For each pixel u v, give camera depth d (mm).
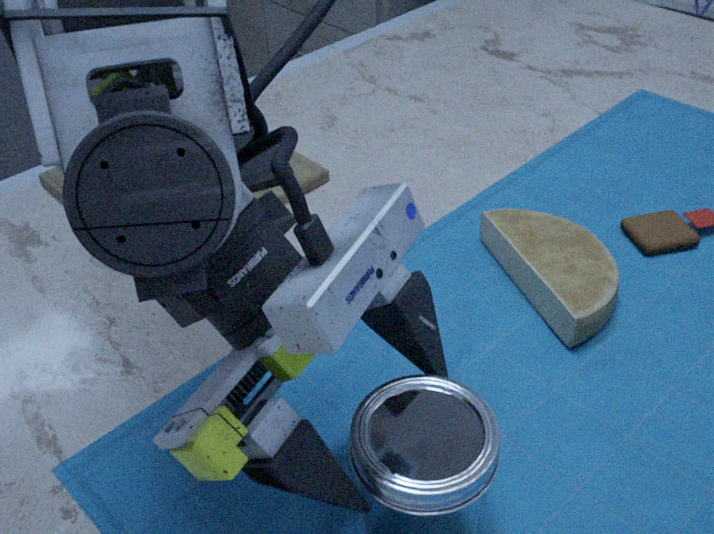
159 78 587
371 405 376
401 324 383
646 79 833
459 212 651
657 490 433
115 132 248
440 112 792
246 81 315
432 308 392
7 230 656
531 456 454
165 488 446
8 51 1444
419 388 387
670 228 604
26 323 563
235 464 308
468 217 645
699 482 436
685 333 529
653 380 497
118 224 253
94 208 251
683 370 502
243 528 424
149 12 277
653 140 731
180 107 295
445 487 338
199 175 256
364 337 537
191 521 428
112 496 443
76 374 521
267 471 344
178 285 264
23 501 444
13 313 572
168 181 254
